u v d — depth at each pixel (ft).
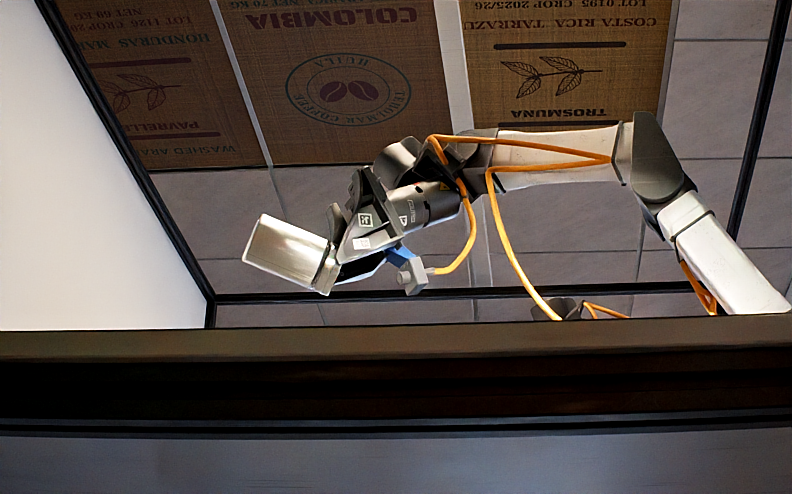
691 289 8.284
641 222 13.748
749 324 2.666
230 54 11.165
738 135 12.028
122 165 6.975
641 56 10.999
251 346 2.794
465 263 14.723
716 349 2.683
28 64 5.627
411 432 2.783
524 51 11.013
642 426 2.718
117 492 3.872
